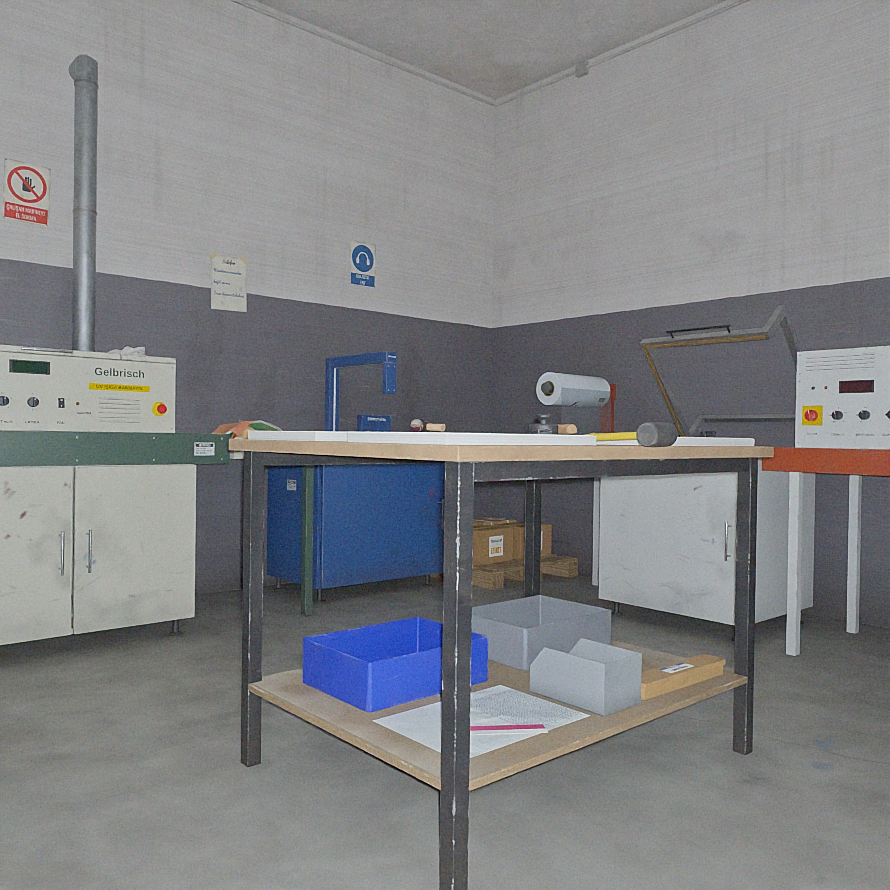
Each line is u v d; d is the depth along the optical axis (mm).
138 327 4071
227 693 2680
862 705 2654
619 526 3852
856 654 3290
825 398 3164
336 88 4838
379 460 2363
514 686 2097
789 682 2894
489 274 5725
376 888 1541
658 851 1694
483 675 2124
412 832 1760
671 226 4649
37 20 3735
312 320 4754
